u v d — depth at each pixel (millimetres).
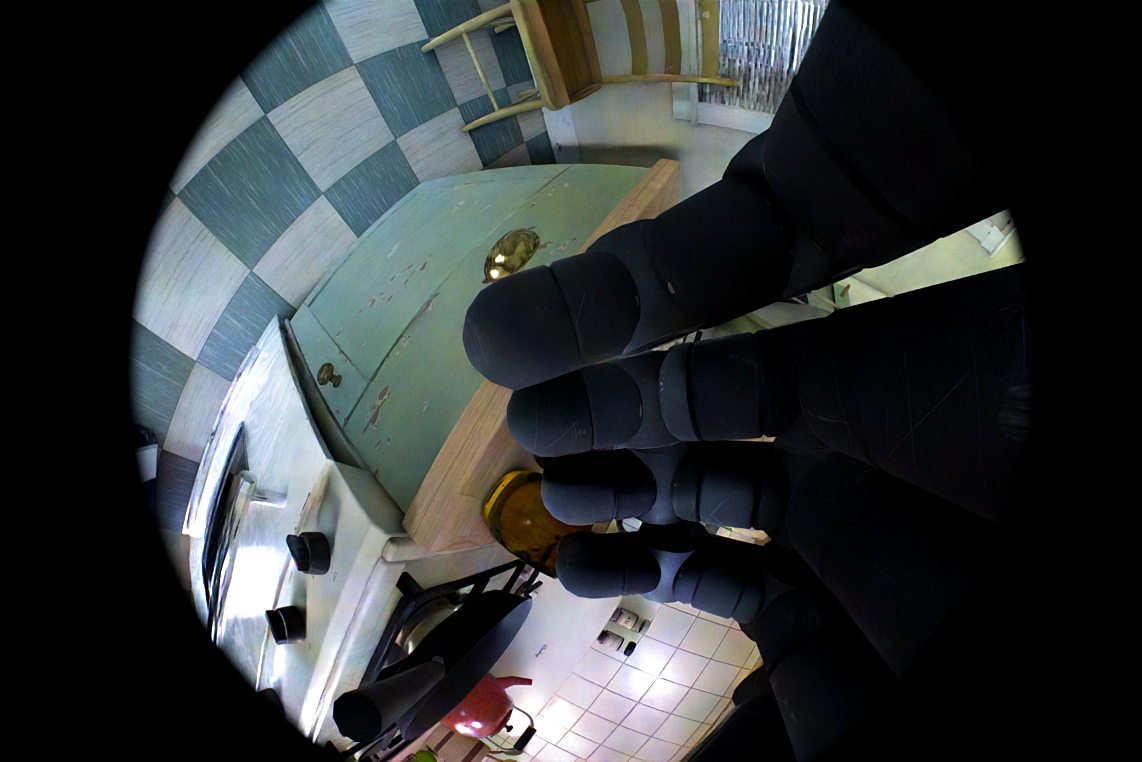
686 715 350
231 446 231
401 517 189
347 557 135
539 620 523
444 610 247
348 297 410
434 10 325
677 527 83
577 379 68
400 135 565
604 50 635
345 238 589
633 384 68
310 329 390
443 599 241
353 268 476
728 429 56
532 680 433
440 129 669
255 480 132
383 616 152
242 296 353
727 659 425
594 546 76
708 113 718
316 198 447
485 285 301
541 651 478
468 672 243
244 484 117
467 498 187
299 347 389
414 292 332
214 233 223
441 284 326
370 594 128
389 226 539
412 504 176
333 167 444
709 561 65
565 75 526
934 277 558
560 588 562
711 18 336
